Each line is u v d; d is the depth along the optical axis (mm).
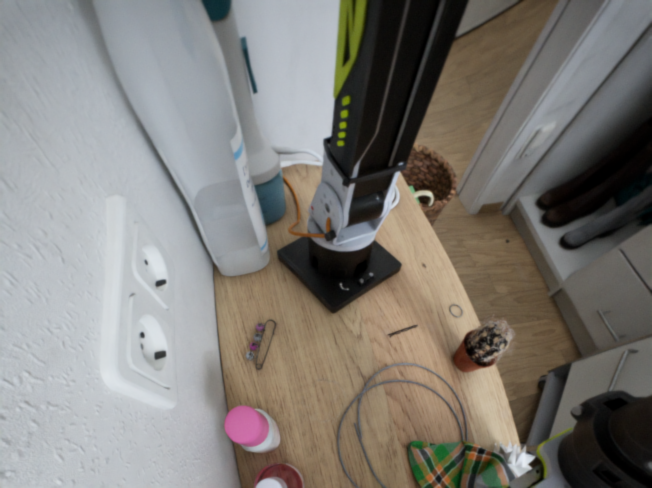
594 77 995
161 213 227
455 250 1307
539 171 1174
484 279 1267
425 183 1186
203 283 346
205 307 341
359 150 174
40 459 83
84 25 197
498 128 1105
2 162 103
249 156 305
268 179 334
